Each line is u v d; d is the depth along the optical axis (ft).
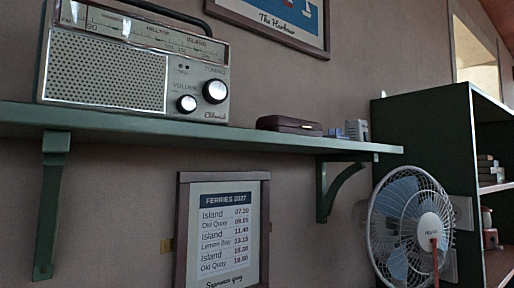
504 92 8.499
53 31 0.993
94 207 1.383
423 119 2.717
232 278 1.821
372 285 2.934
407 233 1.863
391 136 2.962
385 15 3.659
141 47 1.167
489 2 7.311
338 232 2.634
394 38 3.778
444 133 2.561
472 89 2.533
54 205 1.094
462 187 2.416
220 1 1.940
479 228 2.299
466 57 7.830
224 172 1.808
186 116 1.262
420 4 4.516
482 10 7.454
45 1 1.015
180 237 1.586
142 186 1.537
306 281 2.303
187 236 1.614
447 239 2.072
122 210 1.463
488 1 7.274
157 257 1.557
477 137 4.416
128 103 1.118
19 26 1.255
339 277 2.588
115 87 1.096
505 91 8.616
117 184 1.458
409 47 4.083
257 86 2.134
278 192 2.184
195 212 1.693
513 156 4.052
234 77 2.001
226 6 1.970
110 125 0.884
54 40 0.993
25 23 1.269
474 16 6.819
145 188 1.546
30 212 1.227
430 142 2.650
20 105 0.748
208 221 1.744
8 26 1.230
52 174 0.962
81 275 1.326
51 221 1.122
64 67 1.003
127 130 0.916
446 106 2.565
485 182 3.425
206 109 1.322
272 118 1.603
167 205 1.617
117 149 1.471
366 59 3.243
